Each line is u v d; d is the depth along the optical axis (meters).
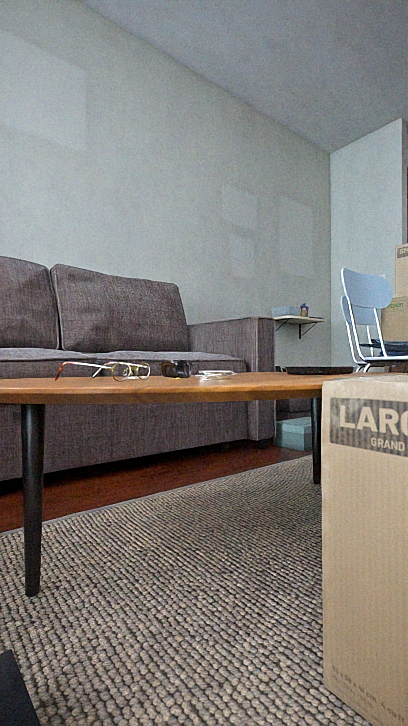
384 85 2.893
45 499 1.214
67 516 1.031
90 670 0.520
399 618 0.412
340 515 0.470
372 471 0.437
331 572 0.481
